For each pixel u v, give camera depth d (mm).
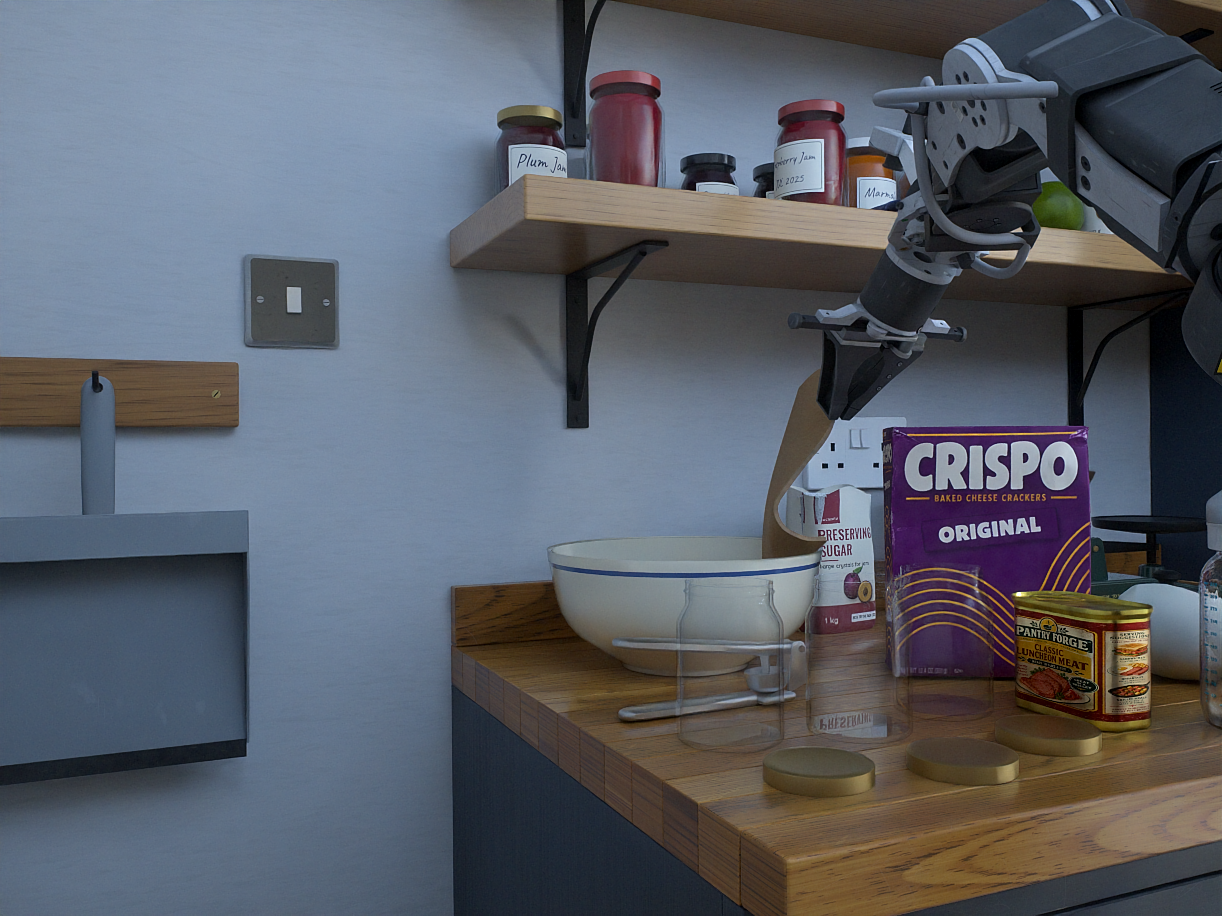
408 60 1050
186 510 966
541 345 1106
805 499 1115
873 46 1271
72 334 929
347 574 1024
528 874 845
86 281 934
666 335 1165
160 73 959
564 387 1116
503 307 1089
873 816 555
